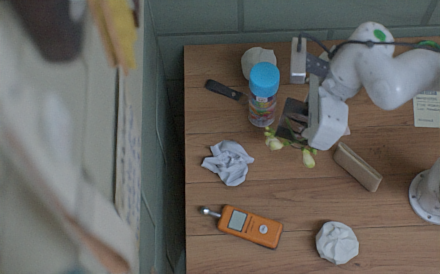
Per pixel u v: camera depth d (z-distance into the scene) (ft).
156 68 4.972
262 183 4.755
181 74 5.707
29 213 1.658
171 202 5.781
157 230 4.570
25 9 1.110
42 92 1.819
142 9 4.233
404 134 4.933
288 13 4.935
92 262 2.396
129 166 3.254
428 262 4.523
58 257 1.920
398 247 4.566
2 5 1.506
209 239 4.575
